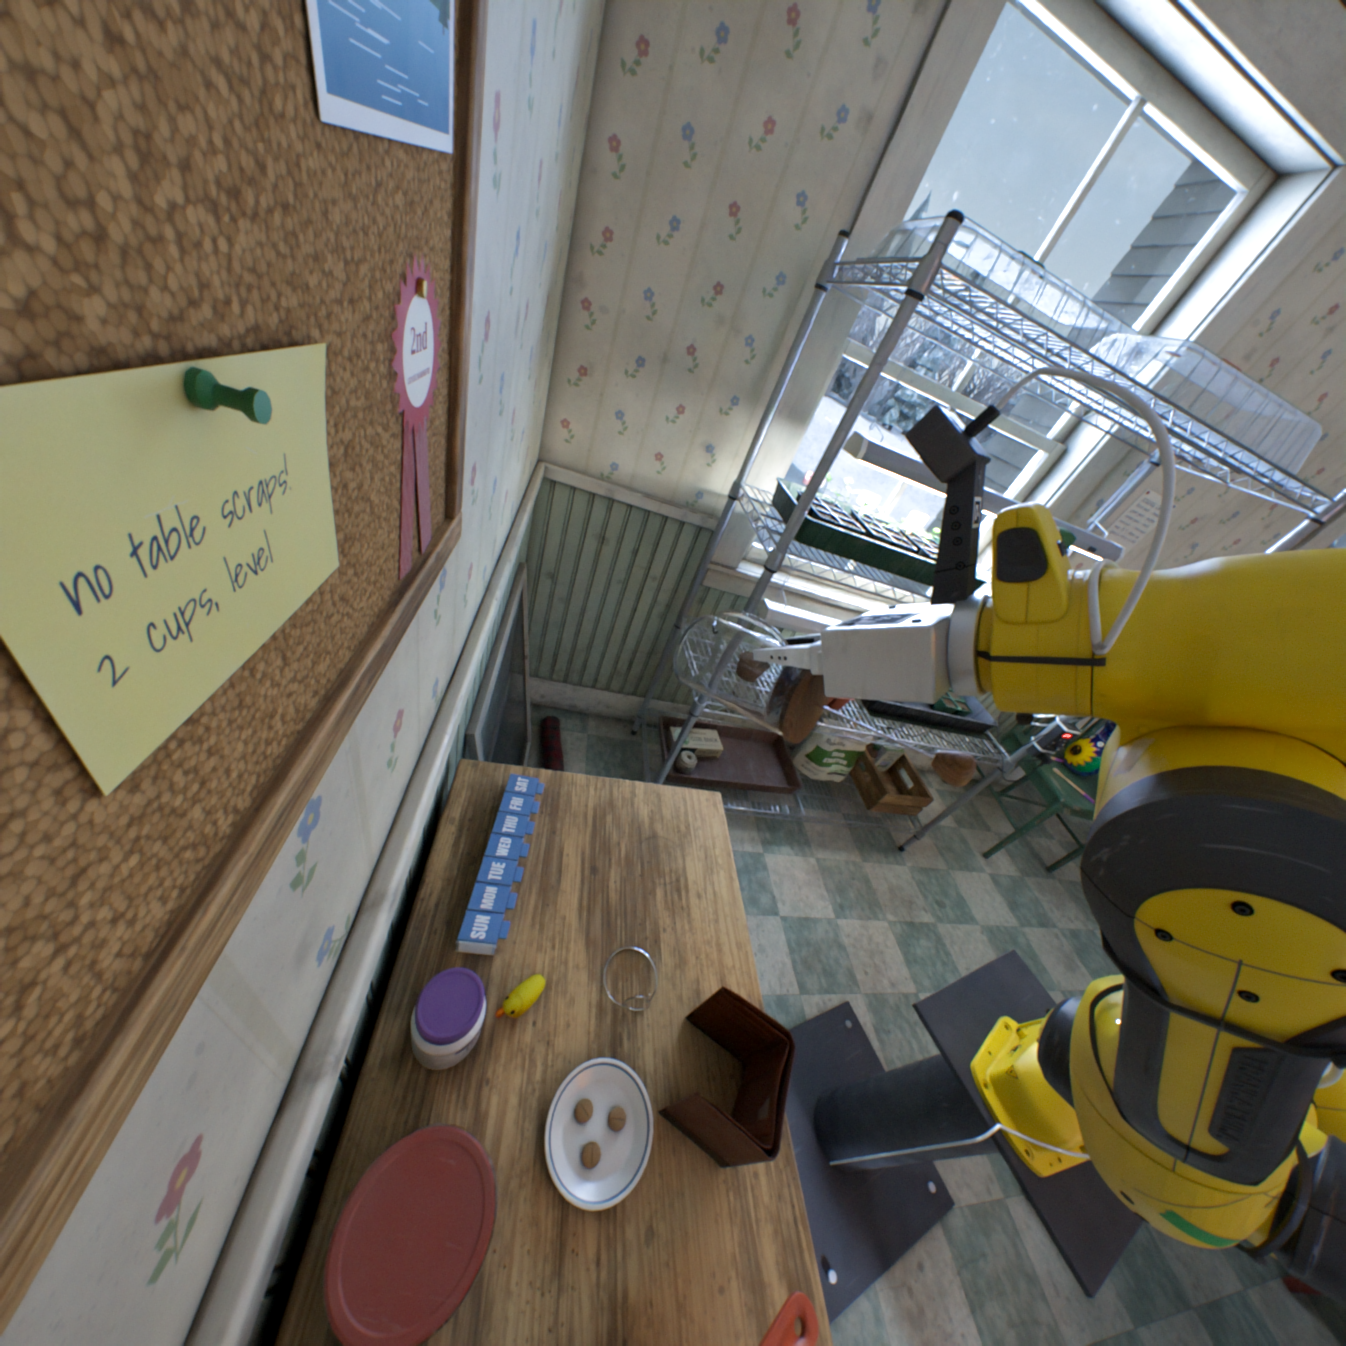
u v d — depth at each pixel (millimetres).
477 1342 328
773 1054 461
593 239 996
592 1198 389
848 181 976
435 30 195
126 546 102
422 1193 282
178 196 100
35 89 73
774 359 1175
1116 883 209
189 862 146
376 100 162
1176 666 225
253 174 118
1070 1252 617
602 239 998
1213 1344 1111
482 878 530
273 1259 261
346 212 161
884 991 1484
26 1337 130
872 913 1690
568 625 1642
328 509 185
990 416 280
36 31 72
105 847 114
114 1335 169
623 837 664
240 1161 248
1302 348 1281
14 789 90
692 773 1672
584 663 1766
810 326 1061
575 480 1302
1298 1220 304
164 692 120
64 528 88
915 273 688
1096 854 219
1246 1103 216
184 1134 189
